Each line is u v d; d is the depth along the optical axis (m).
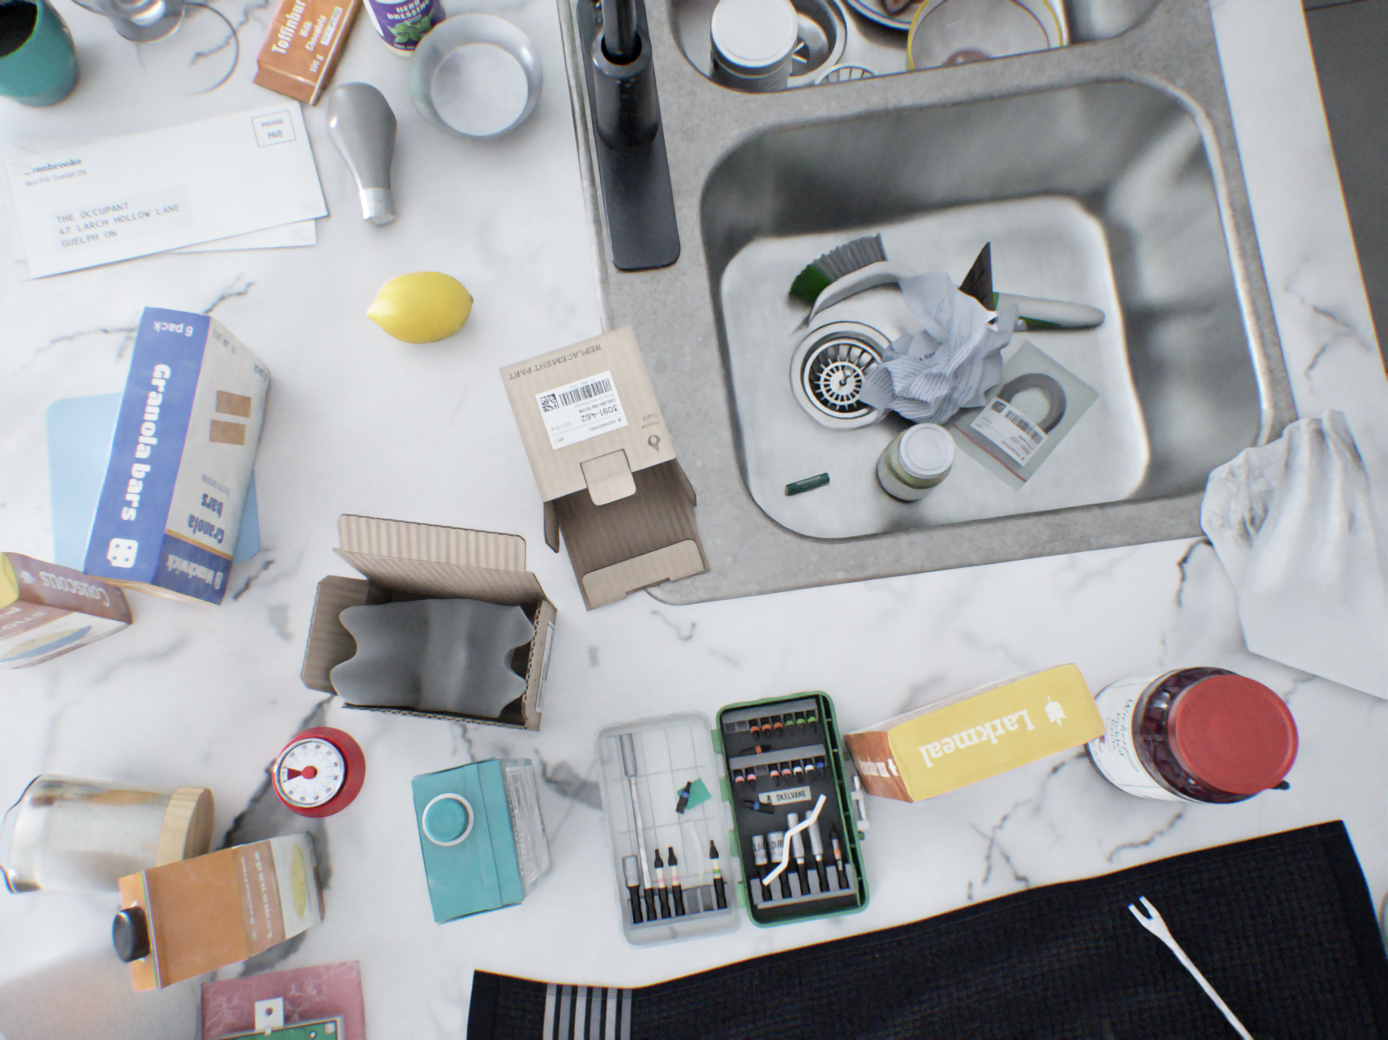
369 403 1.044
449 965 0.964
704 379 1.044
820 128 1.096
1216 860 0.971
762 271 1.272
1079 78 1.091
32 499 1.030
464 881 0.789
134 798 0.922
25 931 0.971
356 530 0.827
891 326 1.264
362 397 1.045
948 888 0.972
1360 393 1.042
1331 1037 0.950
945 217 1.273
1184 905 0.967
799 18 1.360
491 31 1.079
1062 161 1.221
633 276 1.061
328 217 1.073
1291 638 1.001
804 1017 0.952
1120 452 1.235
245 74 1.096
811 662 1.004
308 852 0.960
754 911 0.966
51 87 1.053
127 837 0.906
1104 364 1.251
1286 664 0.992
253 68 1.097
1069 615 1.010
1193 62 1.092
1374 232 2.040
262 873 0.852
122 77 1.095
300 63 1.084
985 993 0.955
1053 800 0.984
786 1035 0.950
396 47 1.079
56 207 1.068
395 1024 0.957
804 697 0.994
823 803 0.980
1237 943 0.961
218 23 1.104
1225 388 1.095
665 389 1.043
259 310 1.058
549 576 1.017
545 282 1.062
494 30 1.077
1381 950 0.960
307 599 1.014
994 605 1.011
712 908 0.962
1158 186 1.167
